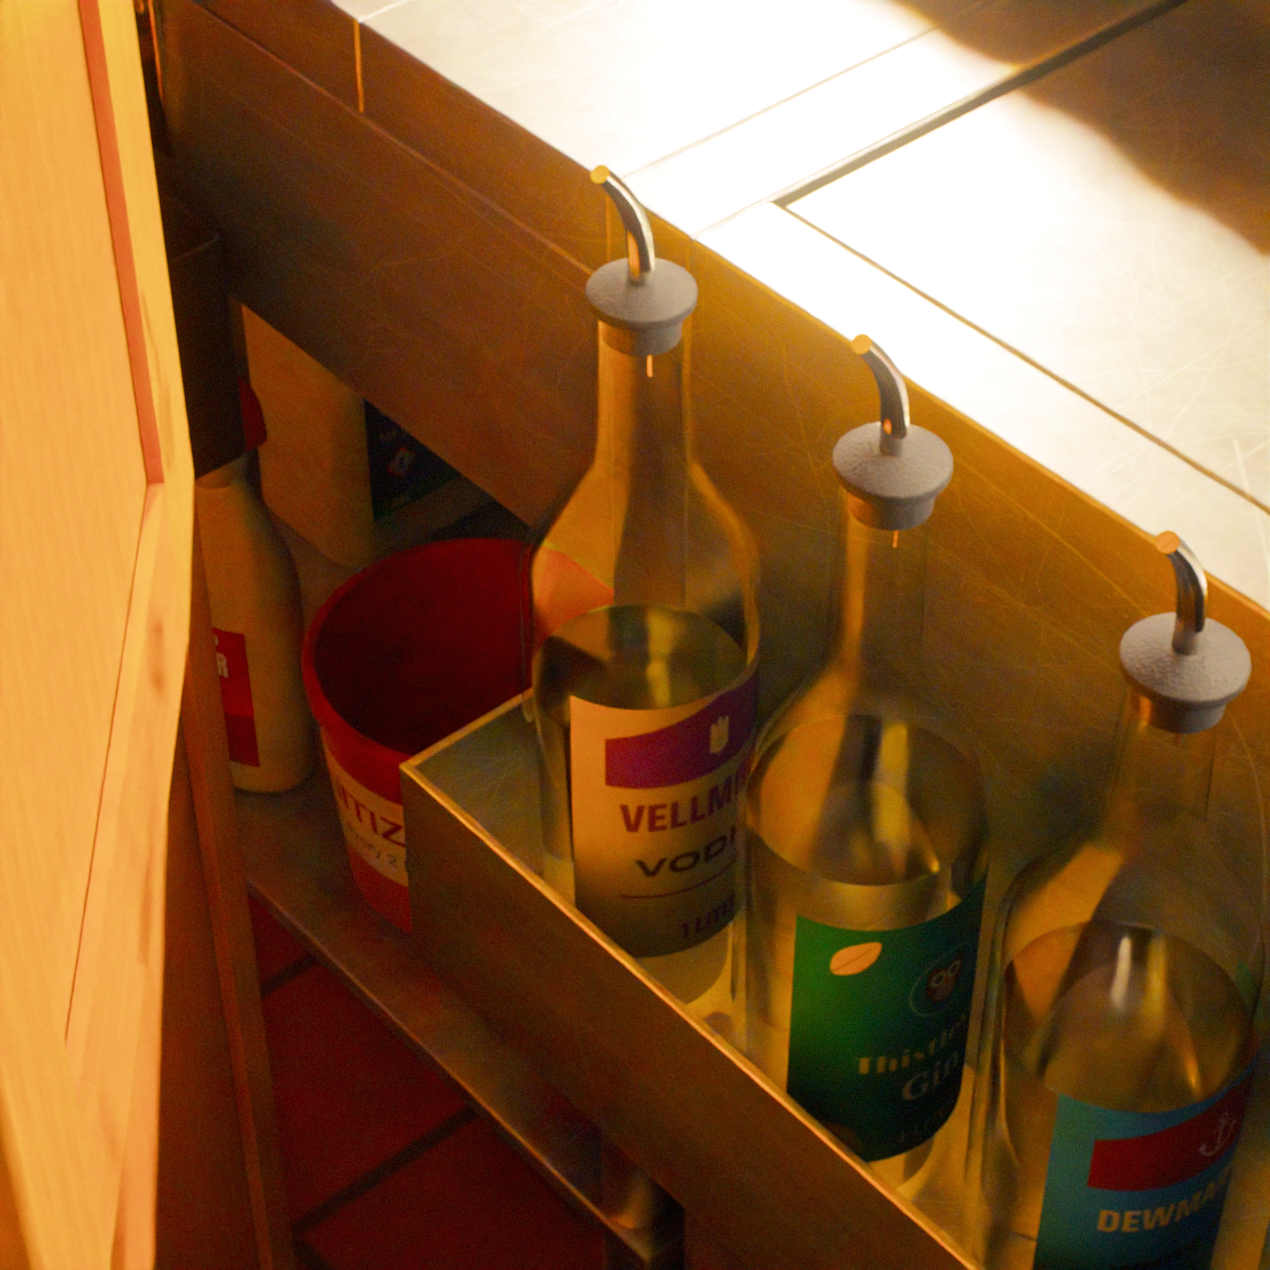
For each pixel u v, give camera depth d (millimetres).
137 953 861
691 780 959
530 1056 1039
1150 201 958
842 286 918
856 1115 943
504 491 1111
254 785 1610
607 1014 974
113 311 877
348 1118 1651
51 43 777
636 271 861
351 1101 1660
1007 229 946
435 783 1028
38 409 748
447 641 1583
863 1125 946
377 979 1518
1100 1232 851
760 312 926
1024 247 939
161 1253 942
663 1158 991
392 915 1536
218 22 1119
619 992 959
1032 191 963
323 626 1501
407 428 1149
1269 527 831
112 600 864
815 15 1040
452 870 1019
